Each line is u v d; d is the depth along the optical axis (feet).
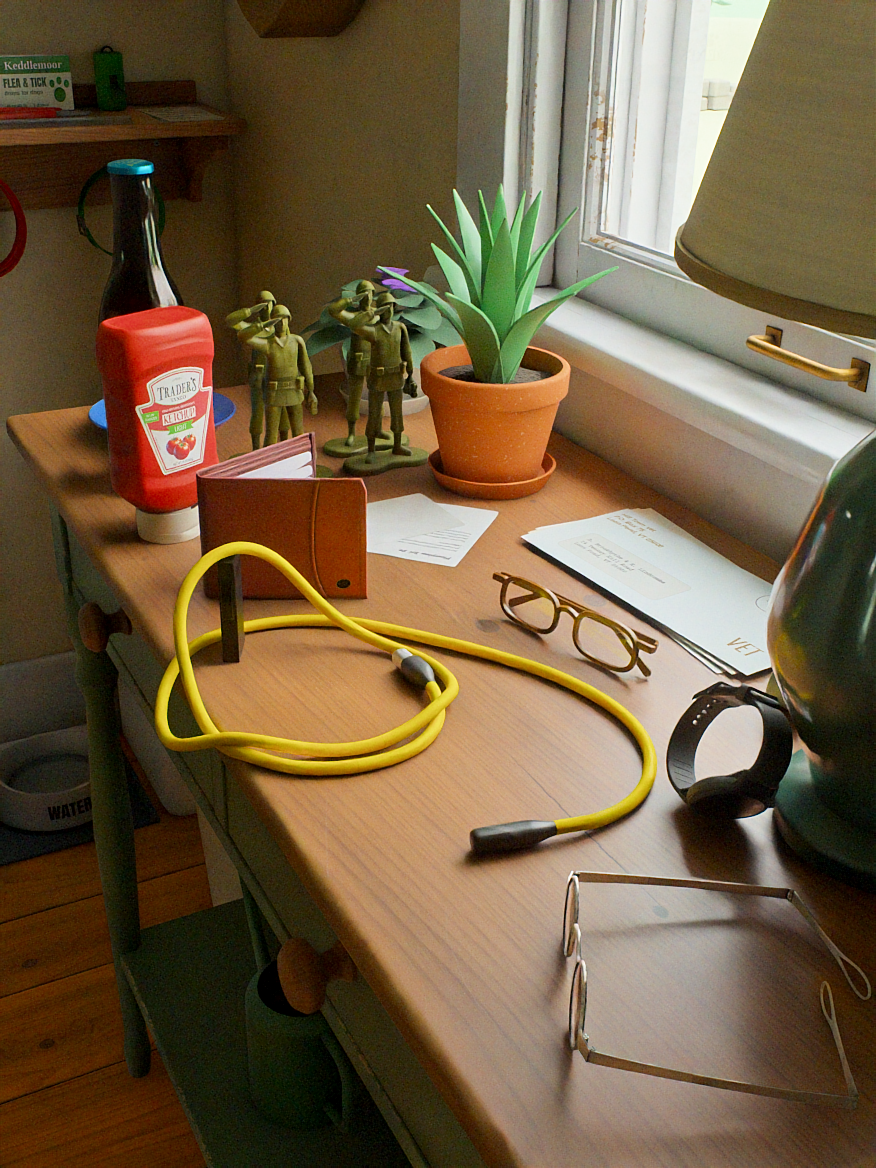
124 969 4.833
